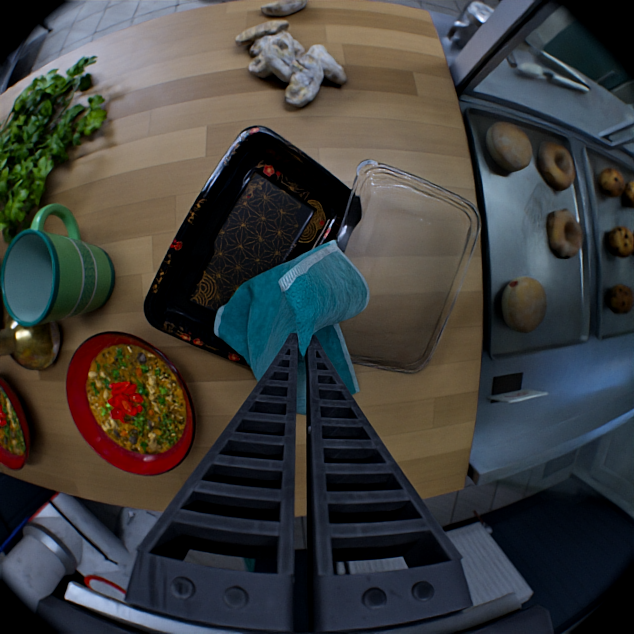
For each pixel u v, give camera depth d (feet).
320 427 0.279
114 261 0.958
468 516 4.733
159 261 0.972
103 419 0.920
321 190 0.915
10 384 0.977
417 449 1.117
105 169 0.909
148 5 3.104
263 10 0.818
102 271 0.865
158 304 0.779
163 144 0.917
